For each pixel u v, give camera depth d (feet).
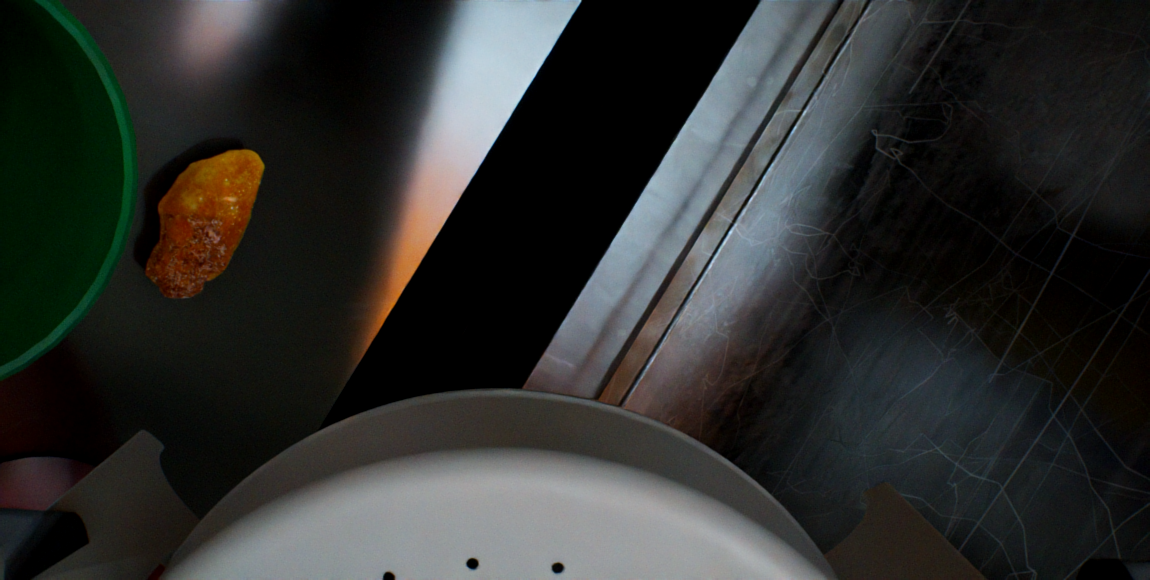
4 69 0.904
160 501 0.399
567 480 0.296
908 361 1.058
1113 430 0.910
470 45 1.111
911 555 0.384
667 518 0.297
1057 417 0.944
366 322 1.148
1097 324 0.952
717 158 1.281
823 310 1.144
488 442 0.306
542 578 0.297
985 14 1.152
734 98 1.268
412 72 1.093
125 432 1.070
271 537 0.295
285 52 1.035
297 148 1.065
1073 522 0.902
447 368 1.354
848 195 1.179
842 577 0.395
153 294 1.045
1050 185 1.031
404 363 1.413
